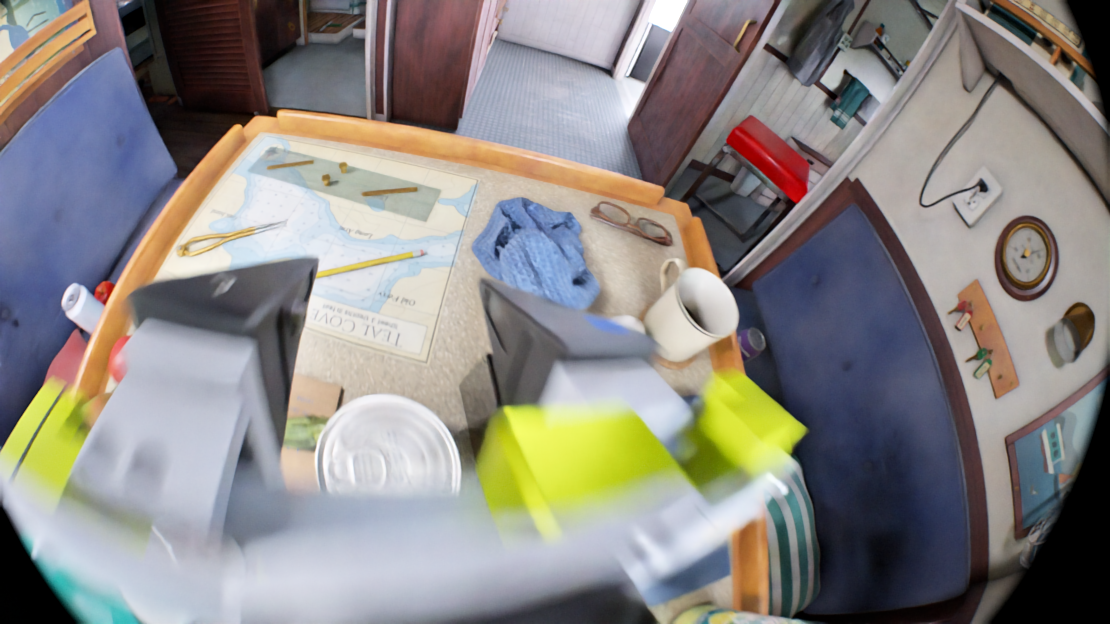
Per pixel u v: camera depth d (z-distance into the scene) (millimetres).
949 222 375
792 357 683
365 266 353
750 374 715
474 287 381
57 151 197
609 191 549
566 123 2114
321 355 286
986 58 195
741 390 69
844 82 1507
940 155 371
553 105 2226
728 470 56
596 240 476
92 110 267
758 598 189
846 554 320
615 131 2231
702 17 1431
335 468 152
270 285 56
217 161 358
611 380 62
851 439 451
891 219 540
